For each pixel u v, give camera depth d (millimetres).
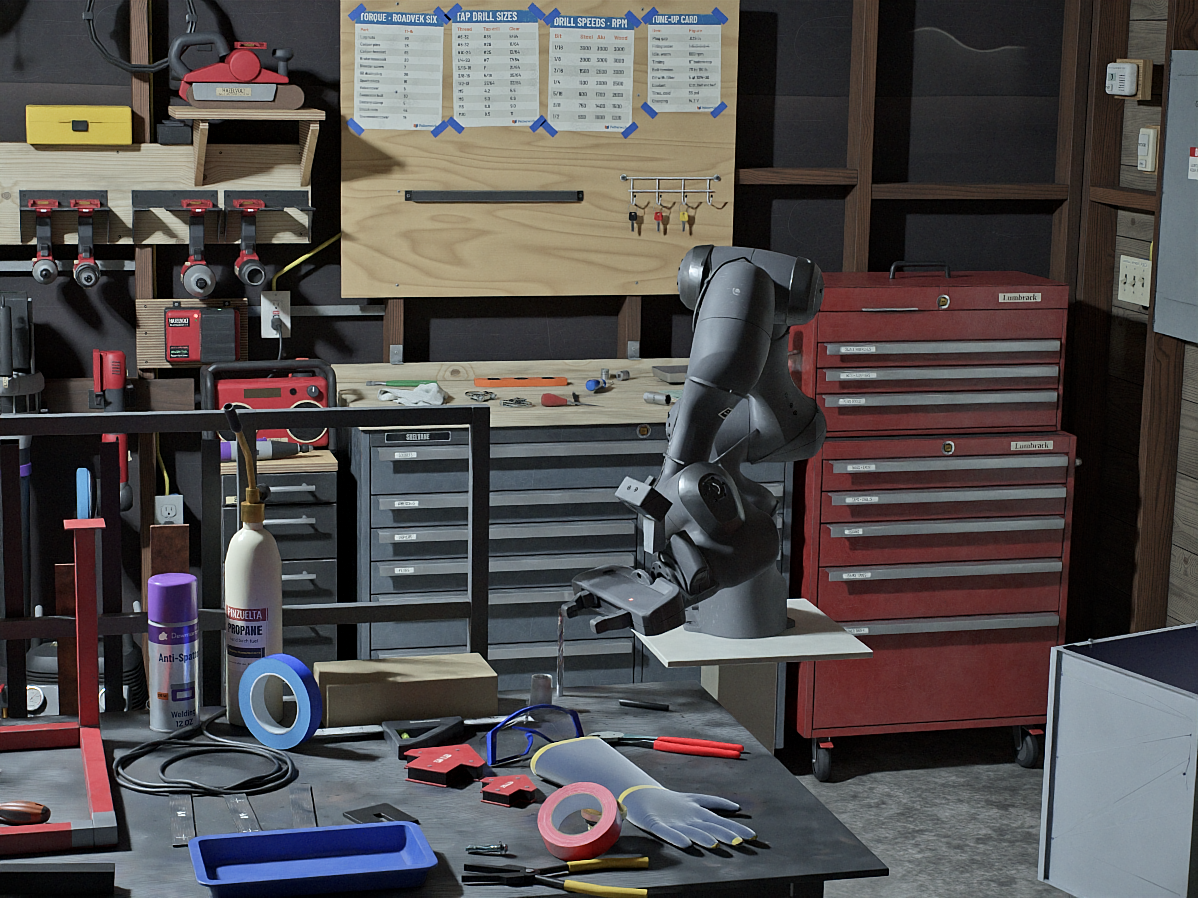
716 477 3093
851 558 5385
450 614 3110
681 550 3017
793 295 3285
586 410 5173
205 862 2442
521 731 2943
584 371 5648
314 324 5567
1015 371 5447
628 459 5234
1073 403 5995
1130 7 5810
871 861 2500
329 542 5110
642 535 5276
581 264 5602
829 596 5389
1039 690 5576
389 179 5445
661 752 2867
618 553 5268
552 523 5216
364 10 5355
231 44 5393
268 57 5420
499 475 5164
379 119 5412
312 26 5432
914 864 4975
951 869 4949
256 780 2713
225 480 5025
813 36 5746
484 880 2412
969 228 5949
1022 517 5475
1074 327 5977
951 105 5873
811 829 2598
